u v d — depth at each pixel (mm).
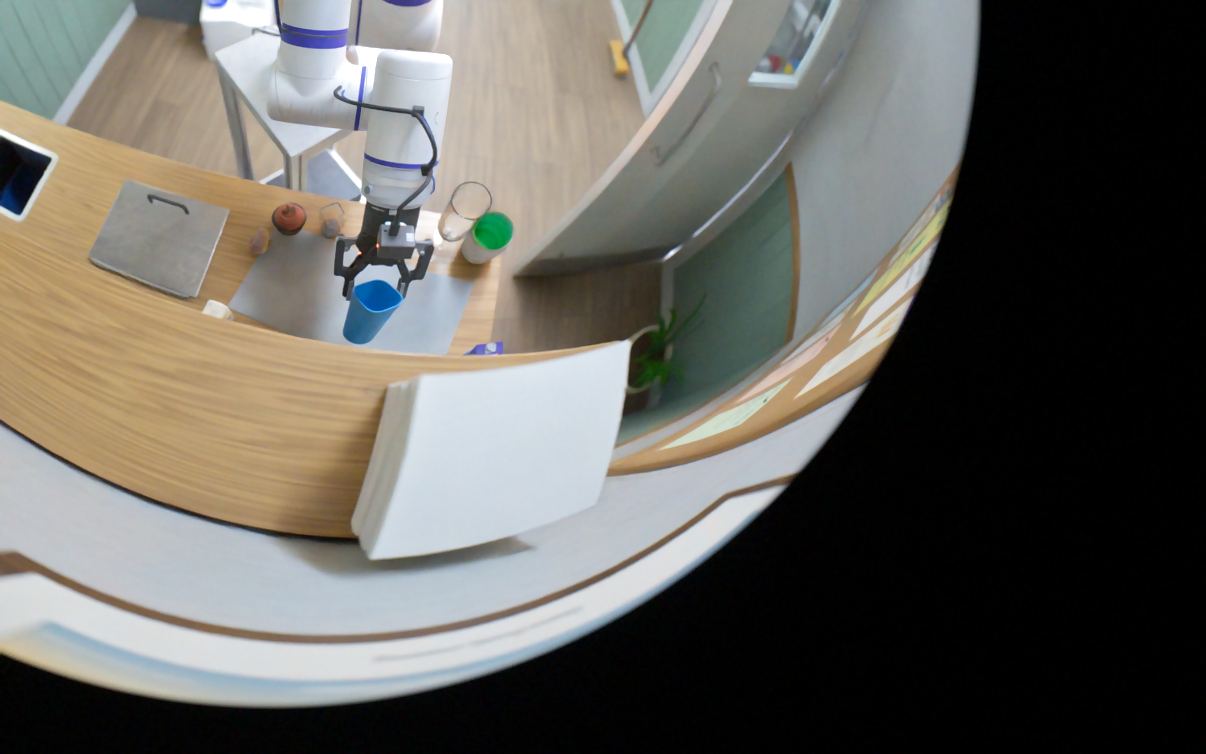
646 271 1261
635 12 2242
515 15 2595
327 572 80
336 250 577
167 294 753
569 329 1192
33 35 1888
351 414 263
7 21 1715
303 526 163
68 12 2125
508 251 1545
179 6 2608
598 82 2141
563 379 167
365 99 671
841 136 305
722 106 686
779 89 584
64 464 205
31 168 1205
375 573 71
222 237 851
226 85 1291
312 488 201
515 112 2079
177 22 2697
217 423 260
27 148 1018
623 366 154
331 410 268
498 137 1984
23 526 56
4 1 1685
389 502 126
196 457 230
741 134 715
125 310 346
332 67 687
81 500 137
